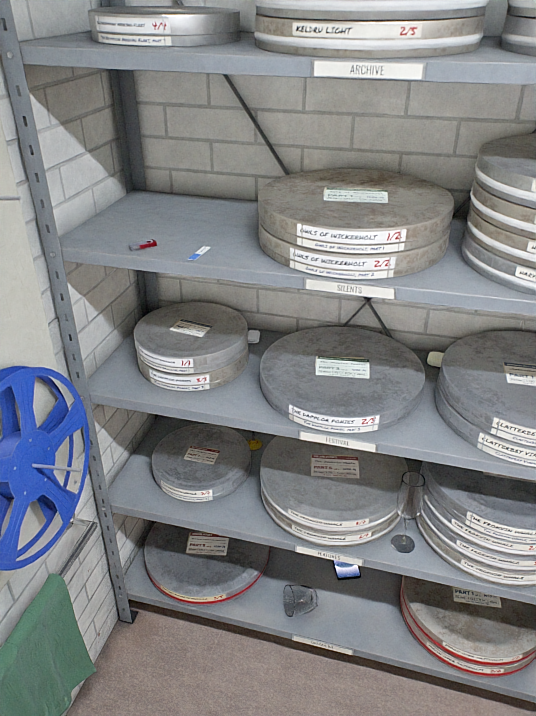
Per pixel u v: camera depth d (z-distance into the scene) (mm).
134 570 1879
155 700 1690
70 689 1475
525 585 1404
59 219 1300
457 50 958
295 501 1497
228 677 1742
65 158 1292
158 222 1366
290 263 1152
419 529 1545
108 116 1434
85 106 1338
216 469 1666
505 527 1318
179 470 1663
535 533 1311
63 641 1419
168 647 1818
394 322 1590
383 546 1504
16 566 1153
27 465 1167
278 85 1364
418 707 1676
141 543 1993
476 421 1246
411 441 1284
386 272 1111
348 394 1346
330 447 1669
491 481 1422
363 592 1814
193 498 1621
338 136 1387
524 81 879
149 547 1894
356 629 1713
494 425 1215
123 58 1009
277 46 986
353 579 1852
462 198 1386
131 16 1033
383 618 1742
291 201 1190
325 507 1481
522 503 1364
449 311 1535
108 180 1472
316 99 1359
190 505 1618
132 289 1672
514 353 1399
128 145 1515
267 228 1182
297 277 1131
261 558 1859
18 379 1130
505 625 1621
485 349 1414
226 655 1797
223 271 1165
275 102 1385
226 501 1630
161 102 1453
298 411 1315
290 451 1655
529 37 928
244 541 1914
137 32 1043
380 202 1183
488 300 1058
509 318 1504
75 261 1244
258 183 1492
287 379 1396
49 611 1344
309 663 1777
